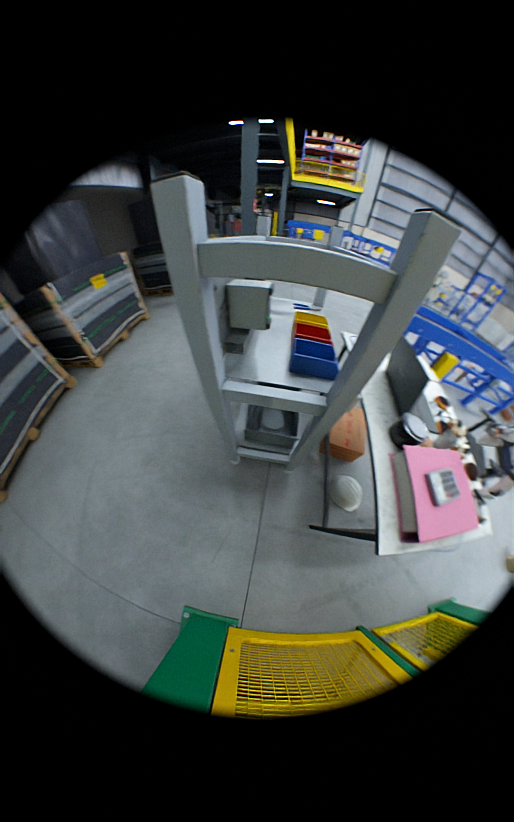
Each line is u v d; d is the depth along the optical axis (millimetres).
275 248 186
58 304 933
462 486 339
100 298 1401
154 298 2984
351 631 531
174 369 1668
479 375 1256
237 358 574
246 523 959
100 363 1686
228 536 908
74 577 575
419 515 306
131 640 446
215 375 438
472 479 398
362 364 323
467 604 475
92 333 1463
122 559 734
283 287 3417
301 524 966
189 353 1823
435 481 336
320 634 536
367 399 605
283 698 315
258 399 514
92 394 1445
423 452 405
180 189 111
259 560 838
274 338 658
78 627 386
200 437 1265
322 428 575
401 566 767
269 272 219
